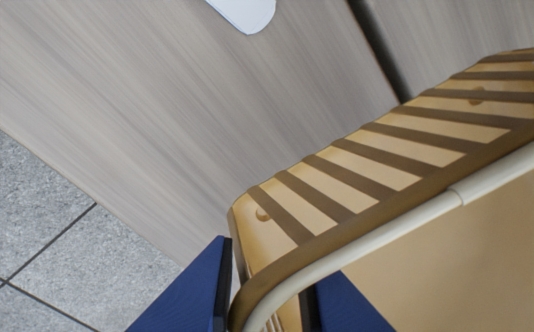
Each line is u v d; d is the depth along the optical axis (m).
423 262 0.184
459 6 0.222
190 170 0.227
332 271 0.093
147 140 0.212
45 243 1.354
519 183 0.179
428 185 0.097
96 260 1.440
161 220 0.238
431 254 0.184
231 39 0.199
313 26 0.206
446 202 0.091
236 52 0.202
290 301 0.184
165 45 0.192
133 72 0.194
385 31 0.219
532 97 0.116
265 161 0.237
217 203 0.243
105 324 1.594
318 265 0.093
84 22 0.178
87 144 0.205
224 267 0.111
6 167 1.201
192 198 0.236
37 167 1.225
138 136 0.210
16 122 0.191
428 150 0.174
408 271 0.185
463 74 0.154
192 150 0.222
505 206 0.181
